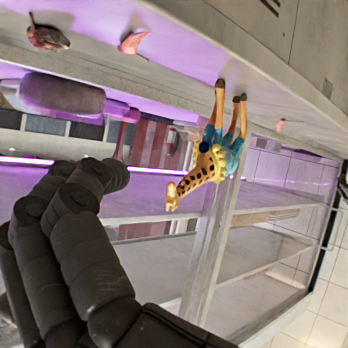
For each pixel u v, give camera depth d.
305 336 1.732
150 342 0.060
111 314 0.063
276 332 1.322
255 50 0.311
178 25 0.236
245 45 0.297
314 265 1.586
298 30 0.924
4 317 0.119
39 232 0.088
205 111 0.624
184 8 0.231
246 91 0.458
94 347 0.067
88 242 0.072
